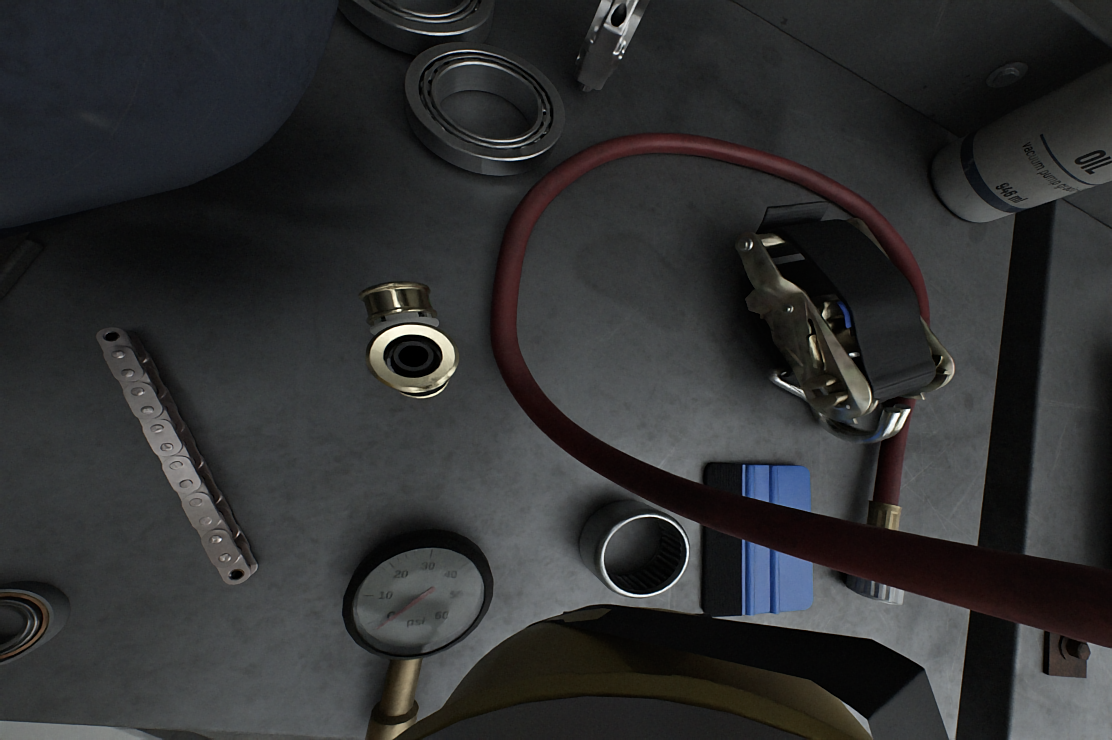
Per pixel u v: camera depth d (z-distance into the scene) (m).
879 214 0.294
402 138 0.214
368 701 0.175
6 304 0.159
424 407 0.198
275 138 0.196
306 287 0.190
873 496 0.263
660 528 0.222
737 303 0.262
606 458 0.143
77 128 0.075
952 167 0.320
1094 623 0.057
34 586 0.147
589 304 0.231
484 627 0.192
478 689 0.066
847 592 0.255
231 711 0.161
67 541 0.154
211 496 0.161
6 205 0.089
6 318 0.158
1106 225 0.410
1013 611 0.064
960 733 0.298
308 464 0.181
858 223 0.246
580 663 0.064
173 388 0.170
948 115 0.341
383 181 0.208
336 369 0.189
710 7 0.292
